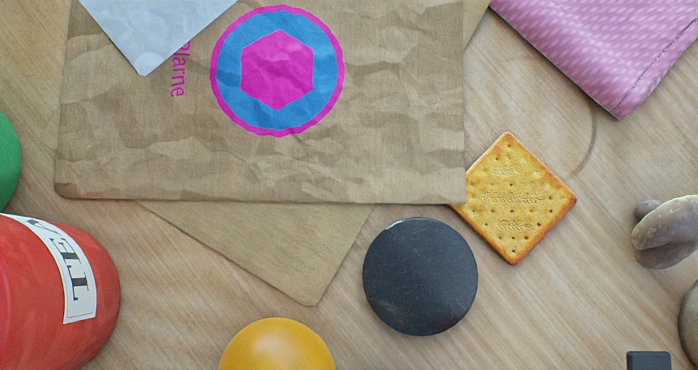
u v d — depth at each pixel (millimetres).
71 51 400
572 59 386
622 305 377
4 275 245
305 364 315
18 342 254
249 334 328
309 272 379
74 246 334
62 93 396
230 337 376
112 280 365
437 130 391
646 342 374
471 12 398
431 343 374
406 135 391
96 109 395
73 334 311
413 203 387
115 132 392
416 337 375
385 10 403
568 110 395
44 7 408
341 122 392
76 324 311
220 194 385
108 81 397
